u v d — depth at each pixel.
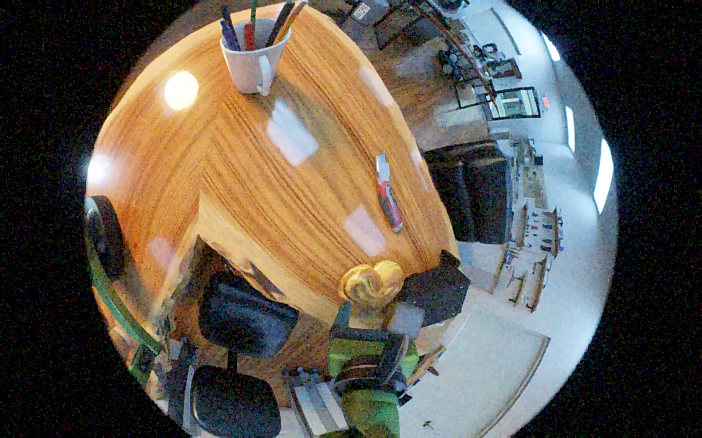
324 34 0.164
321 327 1.190
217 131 0.142
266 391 0.332
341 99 0.224
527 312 0.808
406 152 0.317
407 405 0.917
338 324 0.173
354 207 0.274
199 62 0.071
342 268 0.283
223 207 0.170
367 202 0.286
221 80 0.115
